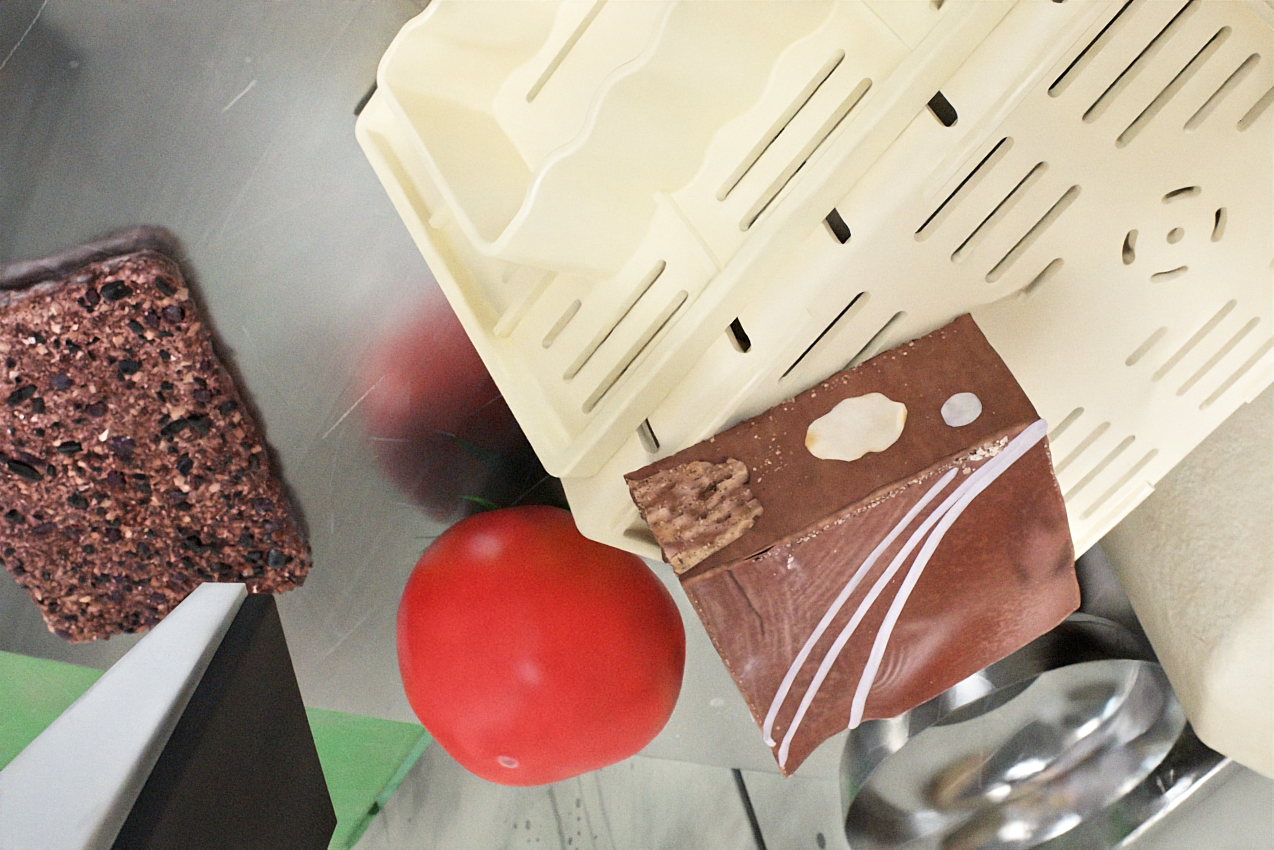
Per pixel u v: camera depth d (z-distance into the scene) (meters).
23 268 0.246
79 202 0.239
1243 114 0.176
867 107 0.168
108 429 0.265
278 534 0.296
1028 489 0.183
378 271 0.266
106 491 0.277
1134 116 0.172
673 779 0.669
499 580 0.273
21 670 0.642
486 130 0.216
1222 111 0.175
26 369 0.251
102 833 0.069
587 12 0.209
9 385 0.252
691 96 0.180
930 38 0.163
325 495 0.305
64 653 0.321
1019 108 0.167
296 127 0.240
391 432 0.296
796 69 0.182
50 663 0.643
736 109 0.185
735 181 0.190
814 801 0.581
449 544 0.286
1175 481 0.298
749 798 0.624
